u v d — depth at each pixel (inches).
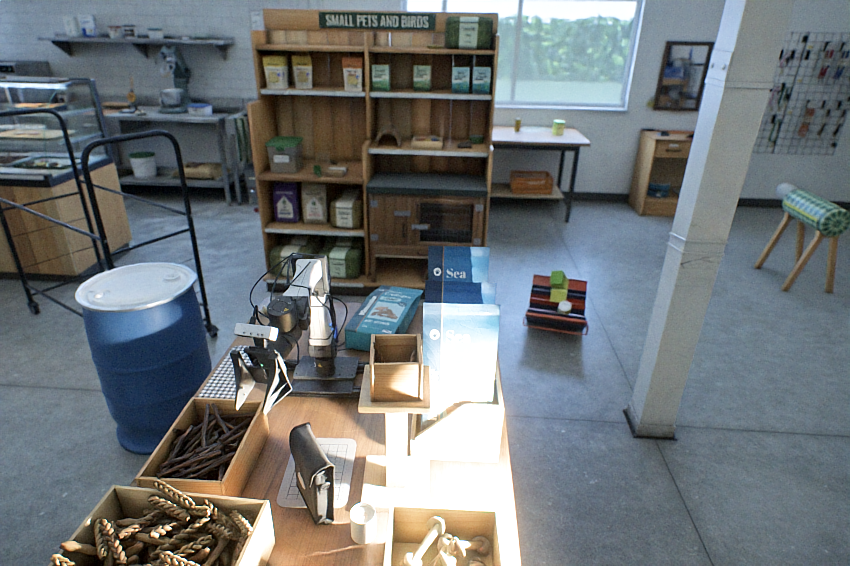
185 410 56.98
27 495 86.47
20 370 116.79
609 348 128.72
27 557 76.59
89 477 90.05
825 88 210.06
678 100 215.44
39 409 105.35
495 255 179.08
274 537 48.34
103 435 99.13
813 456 97.33
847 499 88.55
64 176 145.22
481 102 146.14
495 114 223.42
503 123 224.76
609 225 207.84
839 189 226.47
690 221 83.05
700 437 101.34
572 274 166.49
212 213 212.71
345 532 48.94
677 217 87.85
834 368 122.72
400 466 51.58
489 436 55.40
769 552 79.35
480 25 130.38
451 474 55.43
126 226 173.79
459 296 56.49
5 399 107.91
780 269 172.63
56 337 128.99
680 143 205.01
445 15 137.30
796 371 121.39
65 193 145.89
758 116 75.60
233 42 217.29
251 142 136.40
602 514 85.01
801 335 135.68
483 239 143.32
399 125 150.43
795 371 121.38
